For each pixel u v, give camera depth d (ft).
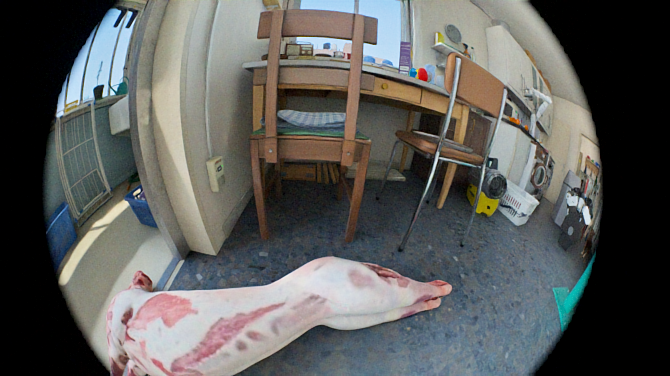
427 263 2.022
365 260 2.114
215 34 1.159
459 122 2.536
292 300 1.086
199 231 1.717
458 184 4.917
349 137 1.648
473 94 1.282
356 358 1.006
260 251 2.119
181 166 1.335
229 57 1.664
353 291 1.110
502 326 0.797
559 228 2.036
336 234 2.558
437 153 1.748
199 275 1.583
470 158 1.792
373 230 2.681
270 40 1.153
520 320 0.677
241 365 0.650
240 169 2.766
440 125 3.886
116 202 2.335
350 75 1.368
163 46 0.720
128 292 0.597
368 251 2.262
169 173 1.355
